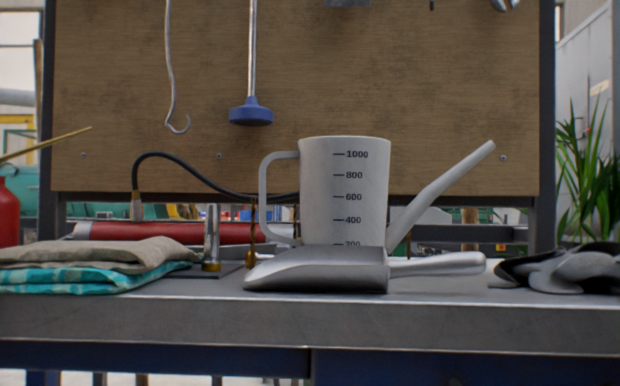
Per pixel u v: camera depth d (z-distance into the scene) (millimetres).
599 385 519
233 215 6947
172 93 1052
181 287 570
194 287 571
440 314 491
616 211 2047
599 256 571
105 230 970
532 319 486
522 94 1059
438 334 490
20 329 515
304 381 3202
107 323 510
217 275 652
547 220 1077
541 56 1089
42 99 1150
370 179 695
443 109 1067
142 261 525
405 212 741
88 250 526
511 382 524
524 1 1065
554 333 484
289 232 949
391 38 1078
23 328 515
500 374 525
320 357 536
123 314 509
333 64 1084
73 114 1113
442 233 1246
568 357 521
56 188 1110
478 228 1242
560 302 501
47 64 1153
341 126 1078
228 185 1088
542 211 1078
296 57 1089
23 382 3326
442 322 491
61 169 1111
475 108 1063
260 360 556
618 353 480
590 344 482
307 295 523
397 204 1101
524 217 6626
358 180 689
